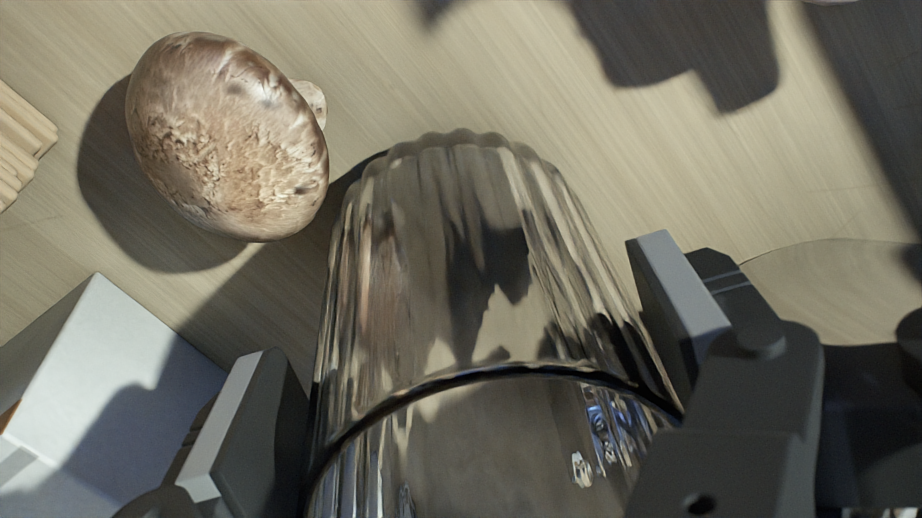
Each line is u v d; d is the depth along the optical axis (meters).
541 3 0.179
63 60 0.178
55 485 0.165
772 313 0.103
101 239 0.203
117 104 0.184
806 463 0.073
